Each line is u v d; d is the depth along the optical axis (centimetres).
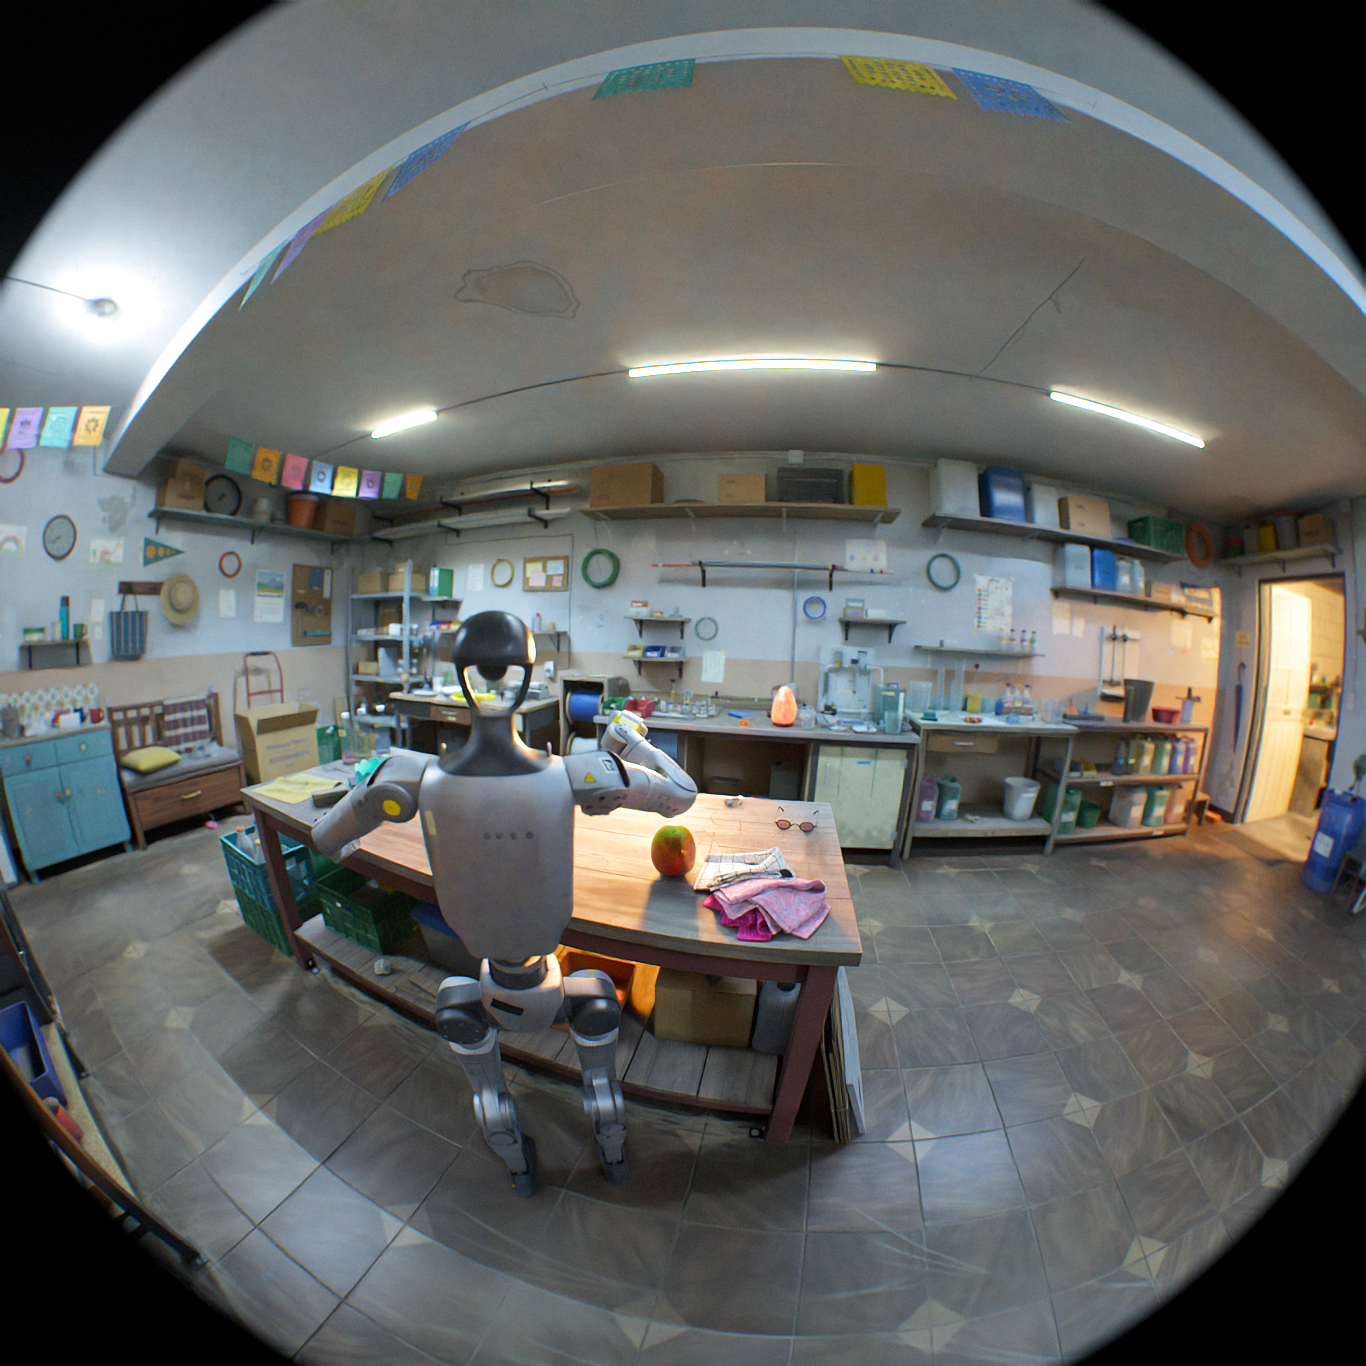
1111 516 244.2
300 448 228.3
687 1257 46.5
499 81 39.0
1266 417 78.2
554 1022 59.7
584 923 80.0
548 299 136.0
